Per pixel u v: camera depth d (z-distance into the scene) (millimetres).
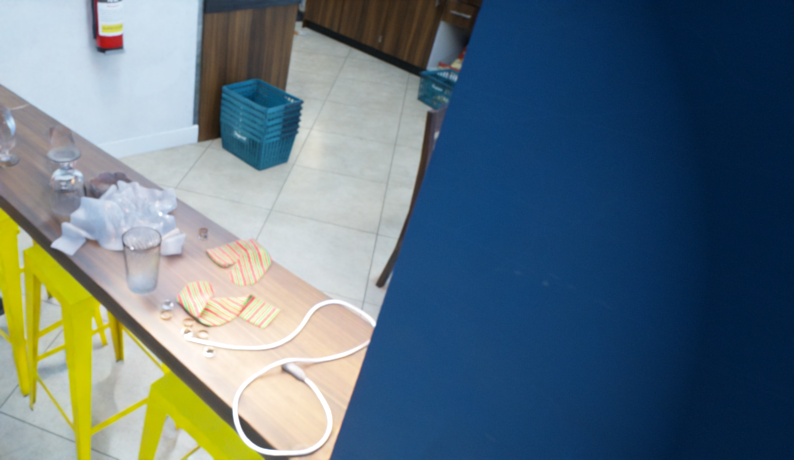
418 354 582
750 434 386
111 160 1540
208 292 1104
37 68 3194
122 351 2267
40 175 1471
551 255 441
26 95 3255
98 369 2291
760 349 365
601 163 392
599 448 469
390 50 5220
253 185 3482
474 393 545
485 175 458
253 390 916
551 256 441
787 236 336
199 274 1153
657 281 393
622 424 447
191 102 3757
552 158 415
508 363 505
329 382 931
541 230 440
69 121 3461
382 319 603
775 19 309
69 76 3300
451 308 530
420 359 582
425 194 508
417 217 523
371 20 5338
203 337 1003
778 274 345
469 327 523
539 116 411
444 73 4808
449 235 504
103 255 1200
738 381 380
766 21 311
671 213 372
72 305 1483
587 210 410
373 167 3688
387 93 4735
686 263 376
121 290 1111
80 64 3288
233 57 3676
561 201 421
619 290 413
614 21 359
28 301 1768
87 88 3390
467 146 461
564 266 437
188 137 3892
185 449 1999
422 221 520
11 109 1812
